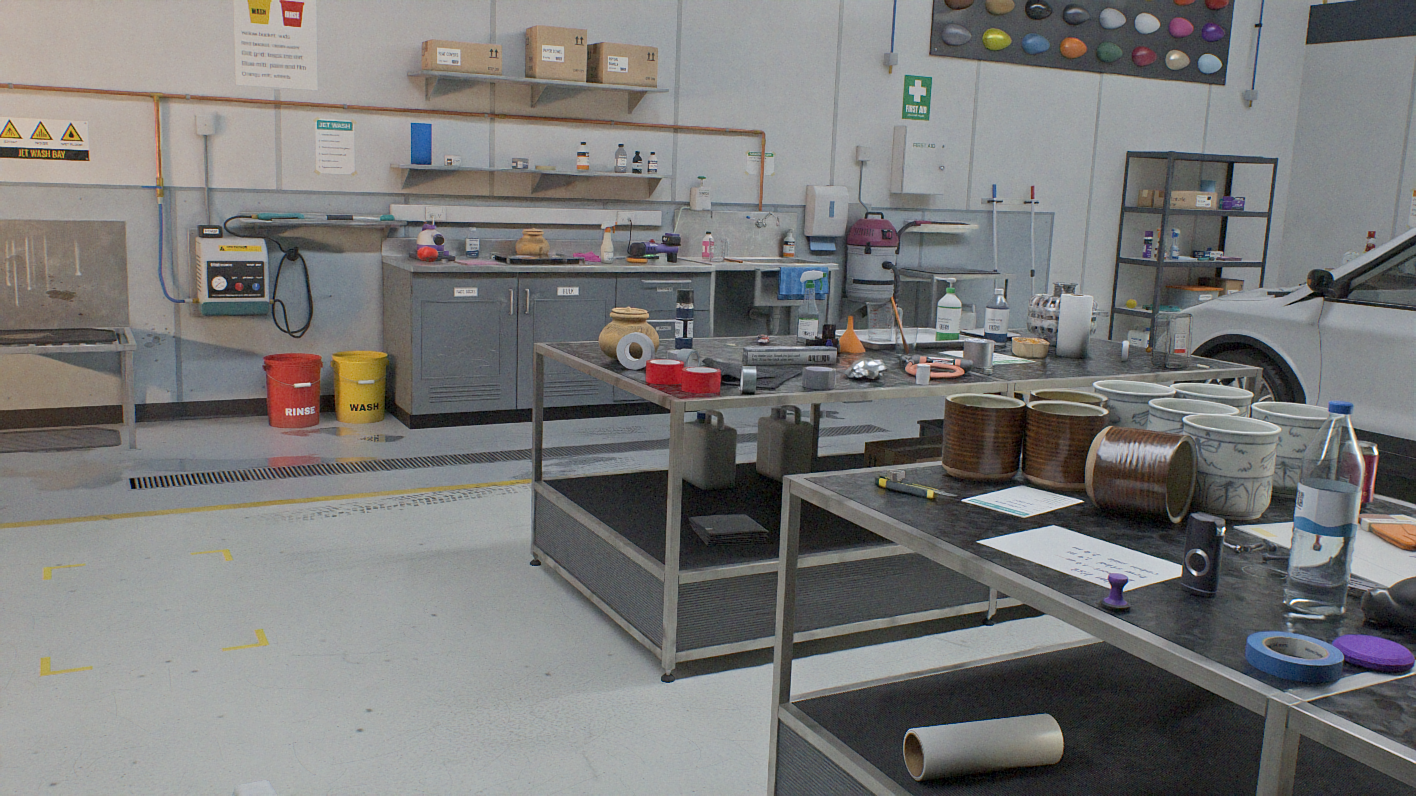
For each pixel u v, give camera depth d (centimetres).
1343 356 582.9
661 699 337.2
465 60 676.0
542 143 732.3
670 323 719.4
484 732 313.3
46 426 632.8
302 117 666.1
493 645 370.2
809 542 379.8
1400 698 154.3
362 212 689.6
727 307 811.4
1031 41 884.3
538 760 299.7
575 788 286.9
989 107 885.2
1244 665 163.0
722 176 793.0
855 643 383.9
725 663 363.9
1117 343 500.8
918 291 883.4
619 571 376.1
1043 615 416.0
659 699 337.2
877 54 832.4
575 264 690.8
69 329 616.9
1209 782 235.4
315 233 679.6
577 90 736.8
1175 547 215.9
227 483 539.5
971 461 256.3
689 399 337.5
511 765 296.6
